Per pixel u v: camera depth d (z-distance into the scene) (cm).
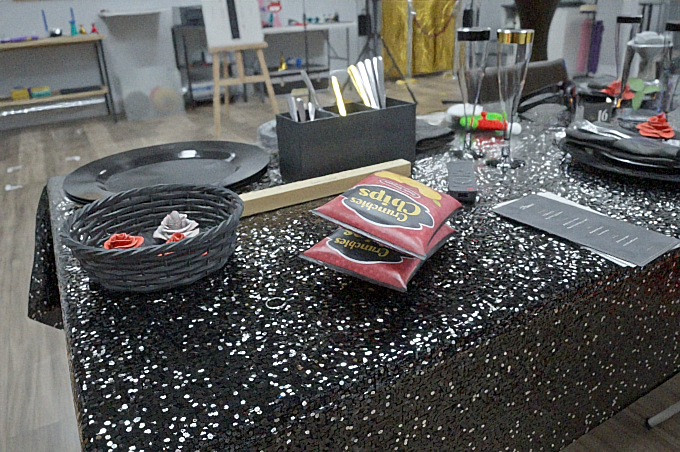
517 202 73.2
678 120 116.6
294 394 40.2
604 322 59.2
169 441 36.1
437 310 50.0
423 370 45.6
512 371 52.9
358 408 43.1
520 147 100.0
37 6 473.6
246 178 78.3
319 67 580.0
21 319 186.1
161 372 43.0
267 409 39.0
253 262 60.6
